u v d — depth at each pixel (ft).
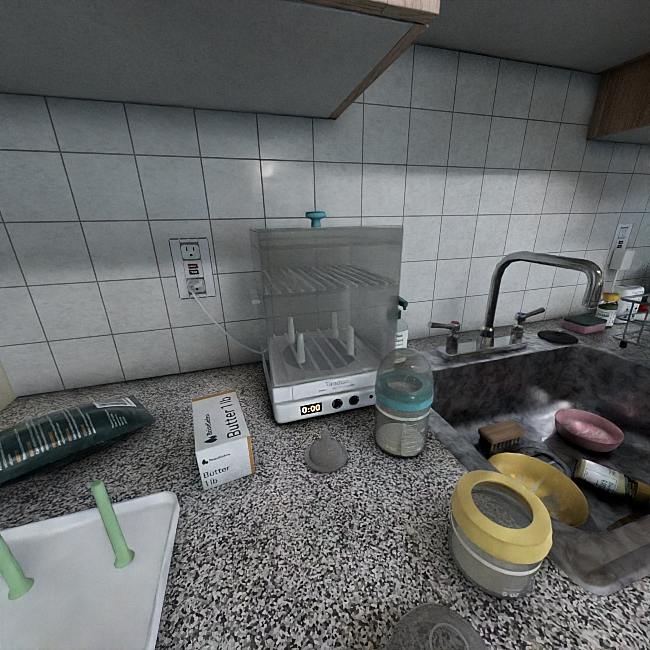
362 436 1.506
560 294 3.076
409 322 2.623
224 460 1.209
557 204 2.691
